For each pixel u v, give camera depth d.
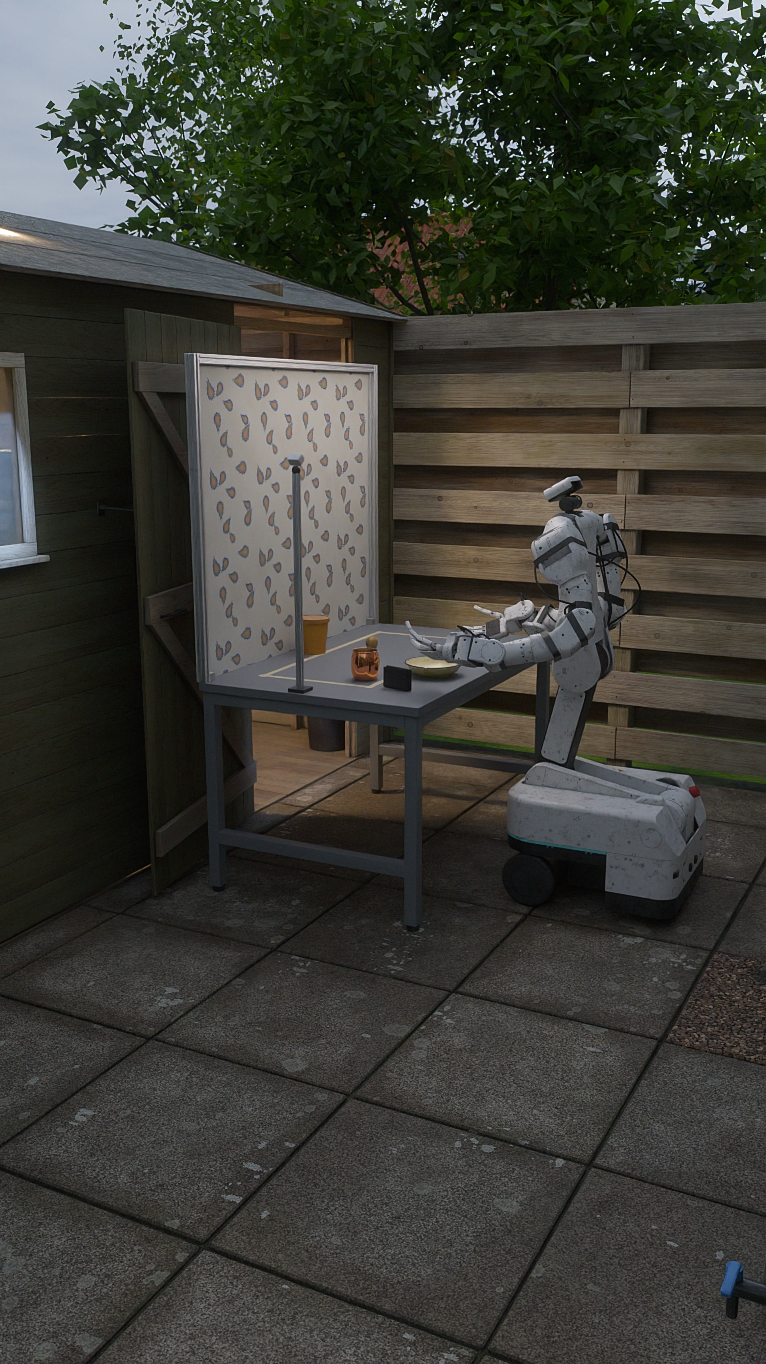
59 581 3.837
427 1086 2.983
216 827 4.130
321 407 4.580
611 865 3.875
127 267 4.278
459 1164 2.675
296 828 4.819
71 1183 2.613
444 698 3.850
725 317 4.942
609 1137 2.774
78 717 3.980
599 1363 2.118
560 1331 2.191
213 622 4.075
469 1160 2.689
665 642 5.327
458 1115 2.860
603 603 4.081
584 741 5.596
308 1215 2.507
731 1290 1.660
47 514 3.763
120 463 4.041
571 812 3.901
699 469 5.111
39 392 3.678
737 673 5.326
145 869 4.385
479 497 5.596
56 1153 2.717
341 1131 2.798
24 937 3.833
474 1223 2.481
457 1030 3.250
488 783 5.387
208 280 4.675
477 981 3.529
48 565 3.786
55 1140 2.766
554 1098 2.929
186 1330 2.197
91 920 3.960
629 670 5.451
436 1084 2.991
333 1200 2.555
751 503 5.041
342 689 3.923
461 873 4.345
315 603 4.685
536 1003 3.397
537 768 4.098
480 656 3.701
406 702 3.747
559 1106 2.896
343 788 5.348
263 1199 2.558
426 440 5.661
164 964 3.640
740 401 4.980
